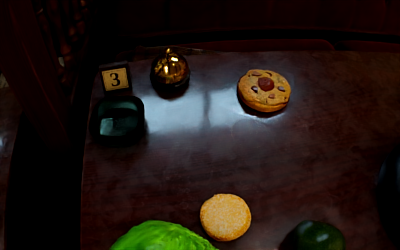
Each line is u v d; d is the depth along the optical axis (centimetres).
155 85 56.8
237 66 62.0
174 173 46.2
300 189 44.6
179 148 49.1
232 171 46.7
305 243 31.4
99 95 56.2
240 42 102.2
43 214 100.8
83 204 41.9
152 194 43.8
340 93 58.2
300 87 58.7
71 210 103.6
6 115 52.5
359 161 47.7
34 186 94.7
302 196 43.8
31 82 39.8
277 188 44.8
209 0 93.1
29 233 88.8
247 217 40.3
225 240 38.8
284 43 102.9
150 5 91.3
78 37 67.9
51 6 50.0
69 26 63.7
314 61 64.3
